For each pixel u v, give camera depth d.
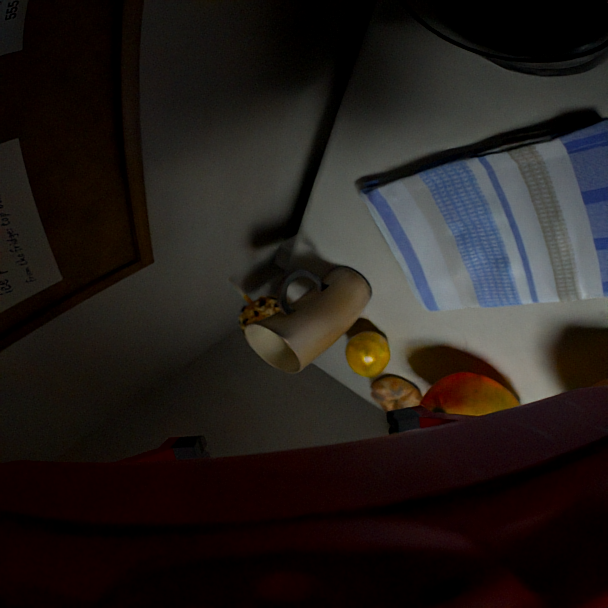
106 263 0.309
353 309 0.406
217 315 0.621
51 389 0.376
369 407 0.682
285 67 0.296
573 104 0.178
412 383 0.497
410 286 0.359
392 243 0.342
